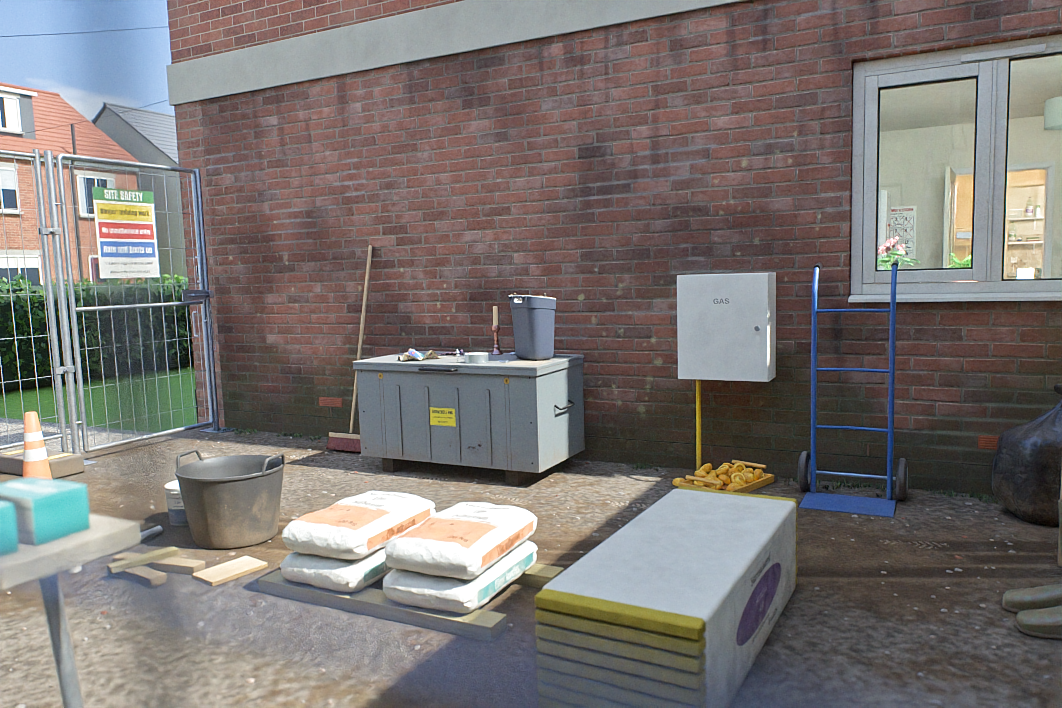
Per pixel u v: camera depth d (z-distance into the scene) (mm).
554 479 4413
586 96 4587
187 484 3375
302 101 5551
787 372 4240
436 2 4971
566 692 67
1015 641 2385
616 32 4466
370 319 5491
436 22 4959
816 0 3976
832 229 4058
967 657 2298
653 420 4616
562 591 2064
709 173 4316
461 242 5085
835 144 4008
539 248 4833
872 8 3865
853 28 3912
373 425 4682
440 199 5121
